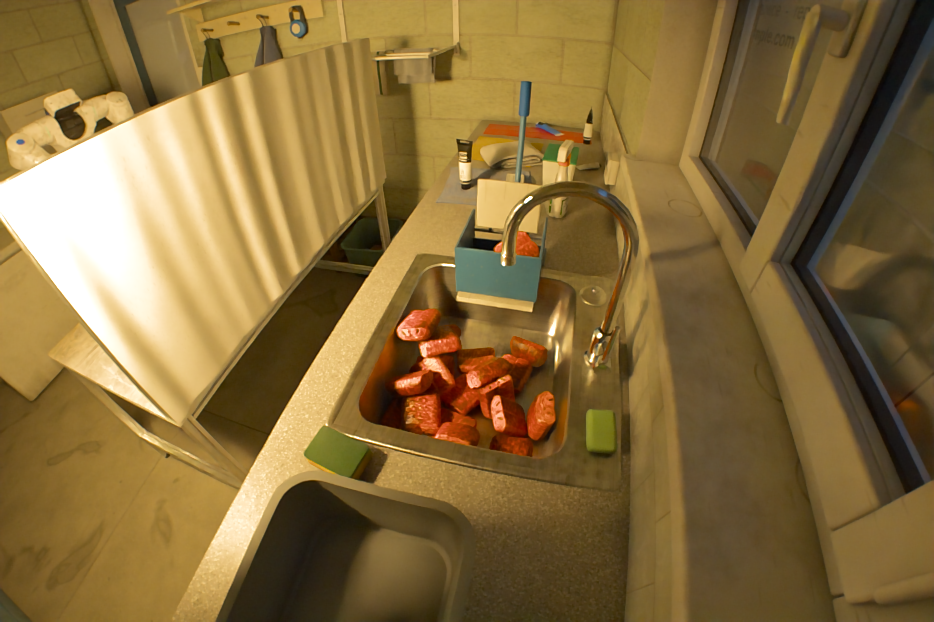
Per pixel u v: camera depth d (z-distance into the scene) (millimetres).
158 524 1237
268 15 1662
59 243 468
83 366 903
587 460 586
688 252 598
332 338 793
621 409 656
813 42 264
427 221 1129
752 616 226
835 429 258
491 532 510
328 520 510
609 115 1444
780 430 351
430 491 558
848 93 266
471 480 571
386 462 593
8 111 1416
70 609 928
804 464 310
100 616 936
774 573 247
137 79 2211
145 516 1252
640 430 565
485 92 1806
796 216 370
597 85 1648
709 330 466
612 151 1290
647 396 565
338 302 2236
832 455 254
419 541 497
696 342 452
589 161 1485
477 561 480
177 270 742
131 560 1111
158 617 978
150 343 697
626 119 1080
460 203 1205
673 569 281
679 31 671
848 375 281
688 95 760
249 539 487
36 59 1554
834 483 243
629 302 797
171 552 1162
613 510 524
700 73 718
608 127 1451
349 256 2276
